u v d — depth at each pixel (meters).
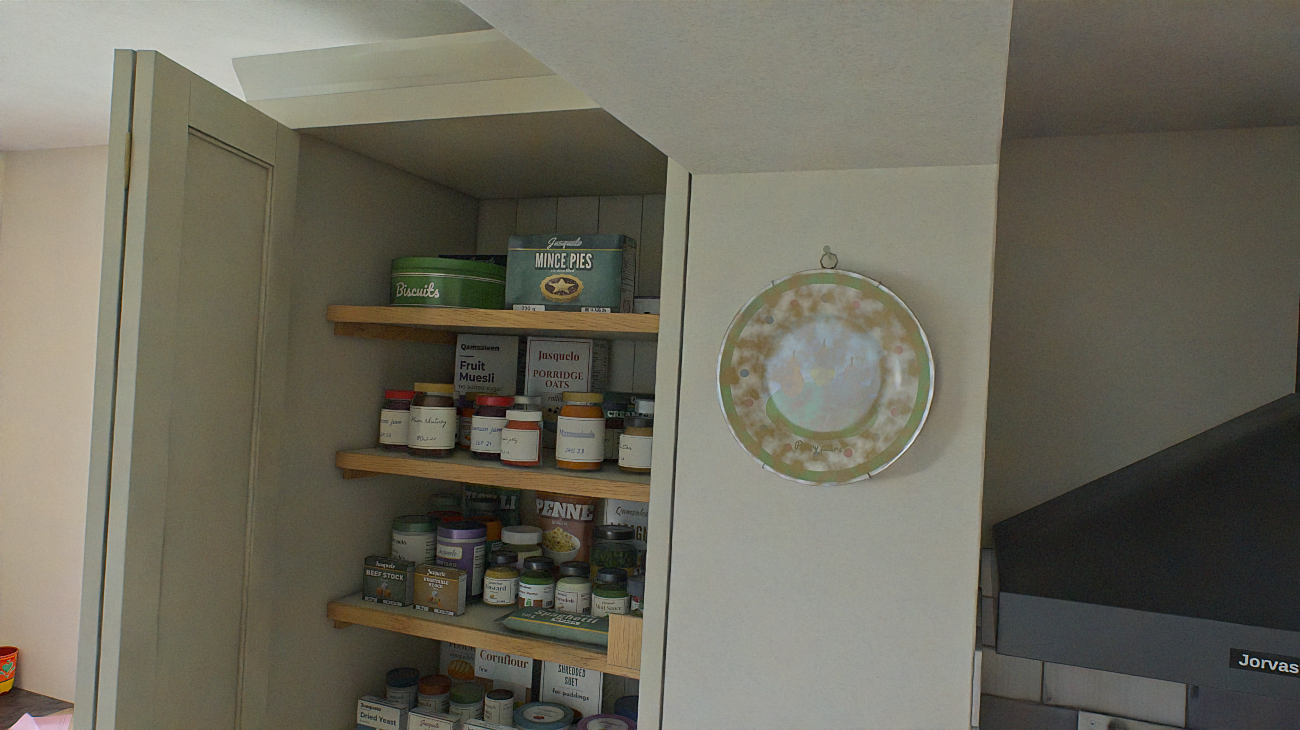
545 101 1.048
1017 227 1.401
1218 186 1.299
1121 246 1.345
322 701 1.403
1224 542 0.916
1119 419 1.339
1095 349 1.354
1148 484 1.107
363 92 1.150
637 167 1.415
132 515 0.899
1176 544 0.927
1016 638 0.927
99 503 0.894
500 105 1.071
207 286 1.023
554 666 1.477
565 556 1.593
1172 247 1.319
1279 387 1.264
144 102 0.897
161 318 0.929
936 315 0.876
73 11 1.314
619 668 1.031
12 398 2.298
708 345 0.964
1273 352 1.268
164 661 0.979
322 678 1.401
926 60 0.596
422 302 1.362
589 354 1.564
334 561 1.414
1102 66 1.079
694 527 0.964
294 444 1.319
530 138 1.270
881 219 0.899
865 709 0.890
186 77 0.950
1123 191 1.346
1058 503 1.292
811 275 0.899
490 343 1.644
